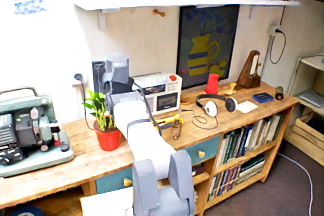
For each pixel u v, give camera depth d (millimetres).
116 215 764
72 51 1000
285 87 1986
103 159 930
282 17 1535
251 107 1294
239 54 1503
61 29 934
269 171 1860
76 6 920
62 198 1139
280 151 2069
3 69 892
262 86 1532
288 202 1591
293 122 2345
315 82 2166
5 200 733
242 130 1311
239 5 1292
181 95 1390
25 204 1088
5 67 893
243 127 1322
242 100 1362
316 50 1986
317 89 2162
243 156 1437
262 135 1459
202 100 1348
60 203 1112
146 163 371
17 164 818
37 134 800
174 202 386
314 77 2138
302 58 1842
